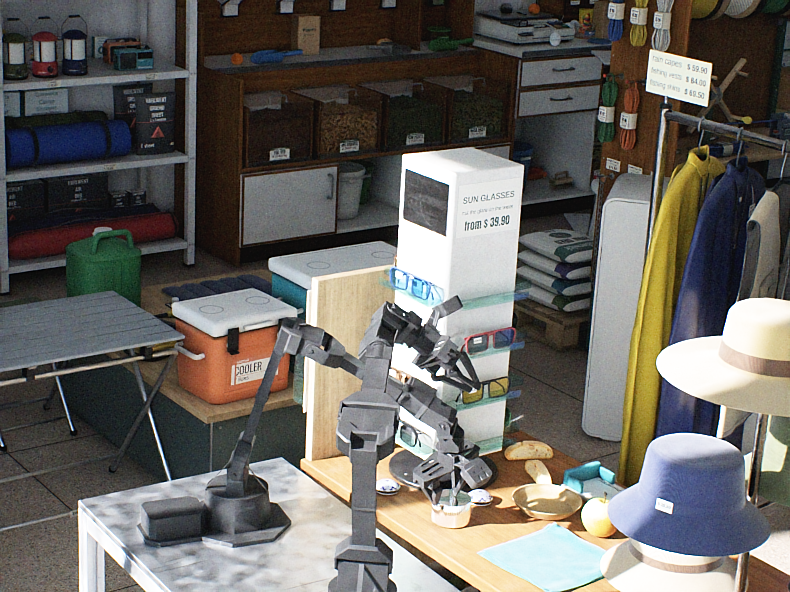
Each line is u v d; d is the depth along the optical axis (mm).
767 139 3539
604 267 5381
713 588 2893
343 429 2610
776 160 9193
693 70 3698
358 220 7720
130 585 4443
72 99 7222
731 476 2615
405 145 7636
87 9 7138
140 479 5095
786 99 6972
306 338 3045
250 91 7360
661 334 3664
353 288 3439
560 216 8387
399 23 8046
